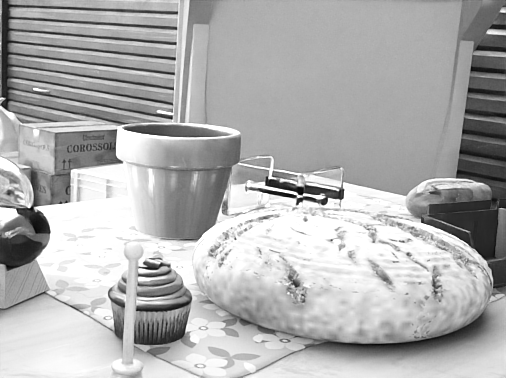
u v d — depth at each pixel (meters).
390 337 0.620
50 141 3.493
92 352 0.585
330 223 0.712
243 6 2.120
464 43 2.179
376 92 2.208
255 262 0.653
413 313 0.617
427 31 2.182
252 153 2.214
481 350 0.635
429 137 2.252
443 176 2.261
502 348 0.642
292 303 0.618
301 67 2.172
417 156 2.261
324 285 0.618
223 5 2.114
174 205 0.883
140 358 0.579
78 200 3.239
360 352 0.616
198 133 0.984
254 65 2.159
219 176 0.894
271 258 0.652
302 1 2.132
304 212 0.765
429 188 1.070
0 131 4.111
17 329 0.619
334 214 0.749
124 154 0.882
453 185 1.072
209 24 2.121
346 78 2.191
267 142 2.211
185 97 2.368
